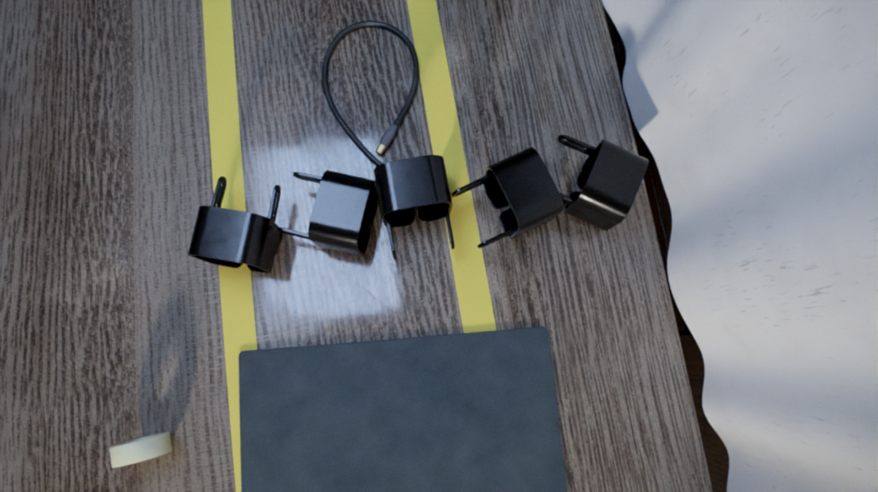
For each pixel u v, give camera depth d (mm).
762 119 400
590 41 609
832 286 335
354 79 600
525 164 501
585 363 537
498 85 598
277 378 531
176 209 570
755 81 398
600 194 496
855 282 316
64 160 582
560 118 590
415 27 613
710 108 460
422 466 514
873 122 303
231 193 574
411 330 544
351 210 493
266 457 516
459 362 534
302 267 557
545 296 550
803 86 353
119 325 545
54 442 522
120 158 582
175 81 601
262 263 506
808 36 339
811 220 346
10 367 537
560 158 581
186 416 527
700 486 512
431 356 535
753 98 405
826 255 334
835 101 331
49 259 560
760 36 377
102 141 586
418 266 557
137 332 544
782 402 410
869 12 292
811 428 375
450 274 555
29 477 515
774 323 406
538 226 565
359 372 532
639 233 564
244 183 576
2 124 591
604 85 598
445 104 594
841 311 335
